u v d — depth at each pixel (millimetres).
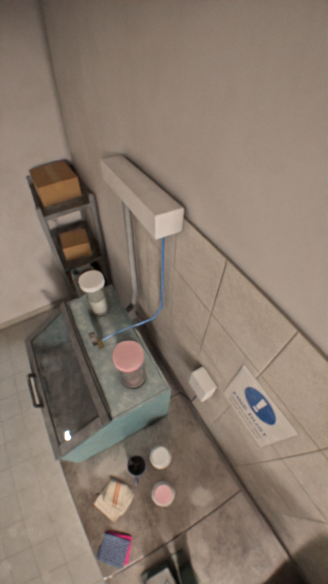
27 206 1807
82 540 1413
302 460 509
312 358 387
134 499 977
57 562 1308
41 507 1524
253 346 535
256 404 611
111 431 902
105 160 757
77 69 891
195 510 954
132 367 736
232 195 429
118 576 781
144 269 1059
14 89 1249
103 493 976
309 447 470
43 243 2106
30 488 1598
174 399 1282
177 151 523
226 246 504
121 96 649
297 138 280
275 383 508
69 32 810
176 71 414
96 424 812
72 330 1024
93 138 1046
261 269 436
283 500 670
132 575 786
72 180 1410
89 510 936
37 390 993
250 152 354
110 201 1178
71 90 1082
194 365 947
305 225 322
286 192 328
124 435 1073
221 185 444
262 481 767
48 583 1218
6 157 1493
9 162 1525
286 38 230
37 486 1613
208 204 502
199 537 885
